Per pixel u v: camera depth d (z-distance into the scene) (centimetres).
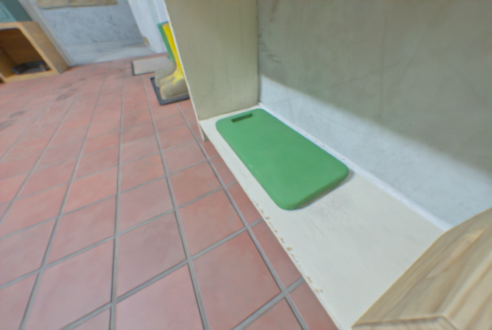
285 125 51.9
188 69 51.0
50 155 68.7
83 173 59.6
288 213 33.0
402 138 30.4
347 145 40.9
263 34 52.7
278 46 49.0
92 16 355.8
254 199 35.9
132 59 210.8
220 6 45.8
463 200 26.3
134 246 39.7
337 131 41.9
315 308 29.9
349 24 31.1
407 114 28.5
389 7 25.6
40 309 32.0
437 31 22.4
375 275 24.9
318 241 28.9
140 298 32.4
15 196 53.4
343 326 21.2
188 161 61.2
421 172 29.8
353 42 31.6
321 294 23.6
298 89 48.3
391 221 30.7
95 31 370.1
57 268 37.1
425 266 20.5
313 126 48.4
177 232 41.7
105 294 33.1
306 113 49.0
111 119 89.9
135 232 42.3
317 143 47.9
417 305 14.1
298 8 38.9
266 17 48.9
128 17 381.4
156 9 205.7
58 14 333.8
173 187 52.5
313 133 49.5
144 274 35.3
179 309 30.9
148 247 39.4
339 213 32.4
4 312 31.9
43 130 85.0
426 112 26.3
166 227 42.8
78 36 362.7
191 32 46.1
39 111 103.6
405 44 25.6
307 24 38.4
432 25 22.6
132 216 45.7
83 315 31.0
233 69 57.7
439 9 21.6
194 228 42.2
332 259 26.7
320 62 39.1
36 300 33.1
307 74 43.6
